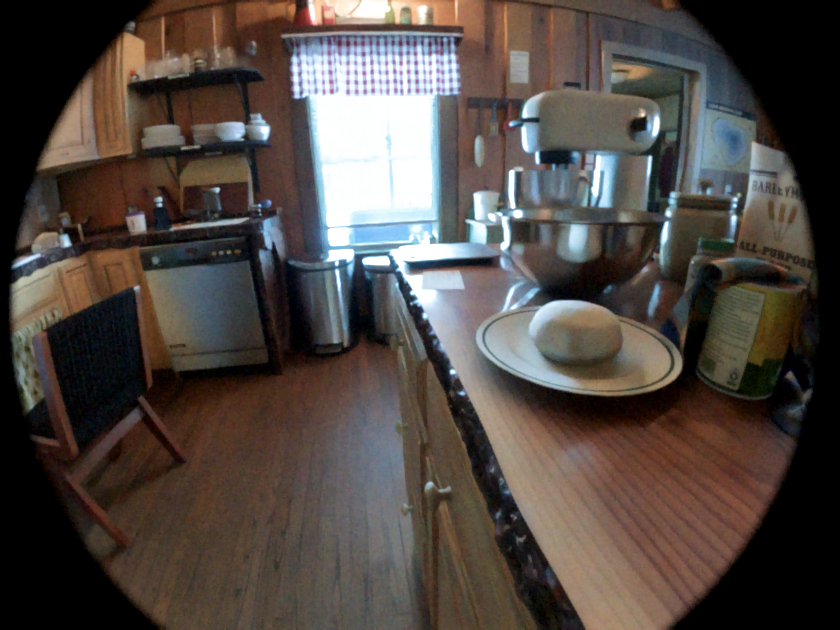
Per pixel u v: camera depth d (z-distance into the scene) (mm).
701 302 328
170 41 1947
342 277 2283
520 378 331
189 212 2003
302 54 2040
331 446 1573
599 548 169
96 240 1724
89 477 1334
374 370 2198
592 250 449
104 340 1039
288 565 1043
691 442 234
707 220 532
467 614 352
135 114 1901
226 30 1996
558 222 449
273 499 1295
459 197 2606
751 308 255
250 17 1982
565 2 2203
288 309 2378
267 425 1721
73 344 905
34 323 1315
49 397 829
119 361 1130
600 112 659
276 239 2180
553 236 464
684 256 572
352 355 2399
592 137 675
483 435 264
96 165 2099
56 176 2078
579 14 2285
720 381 287
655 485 203
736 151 2836
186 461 1459
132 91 1844
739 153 2847
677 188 3022
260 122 2098
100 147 1828
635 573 153
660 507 188
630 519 183
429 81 2255
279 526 1182
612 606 140
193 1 1847
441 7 2157
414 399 726
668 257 602
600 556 165
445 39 2131
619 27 2336
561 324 328
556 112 652
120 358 1132
